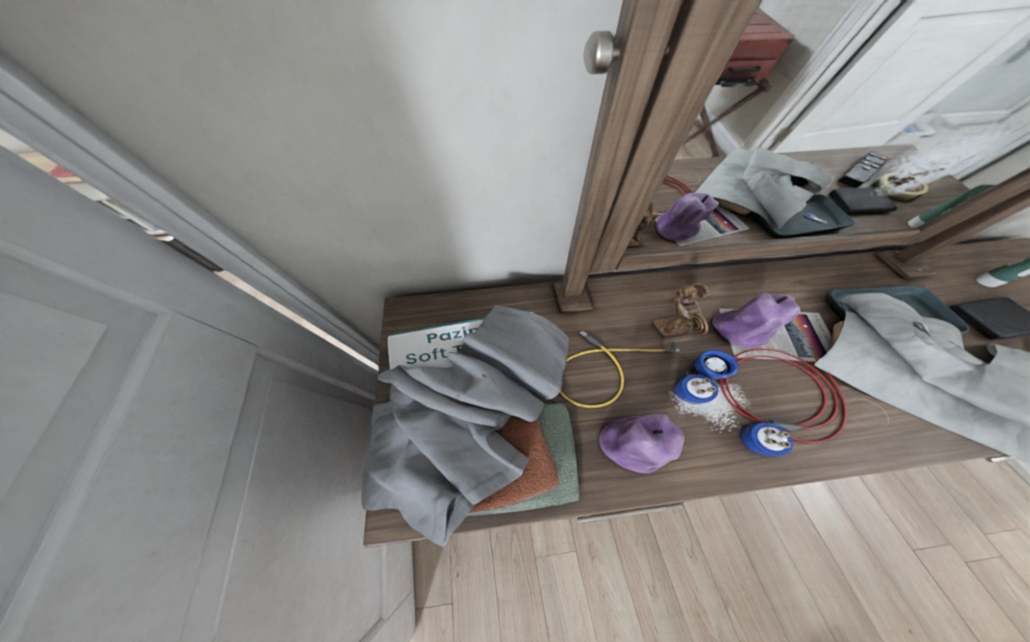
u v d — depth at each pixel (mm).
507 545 1056
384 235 508
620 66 261
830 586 993
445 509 357
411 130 358
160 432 390
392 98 325
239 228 459
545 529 1081
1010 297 643
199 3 246
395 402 459
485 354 477
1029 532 1072
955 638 926
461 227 513
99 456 330
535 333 513
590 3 275
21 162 323
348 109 330
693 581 1001
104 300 375
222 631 409
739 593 984
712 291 655
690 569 1018
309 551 592
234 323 541
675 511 1110
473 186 440
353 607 679
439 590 990
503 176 431
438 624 945
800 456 470
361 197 435
